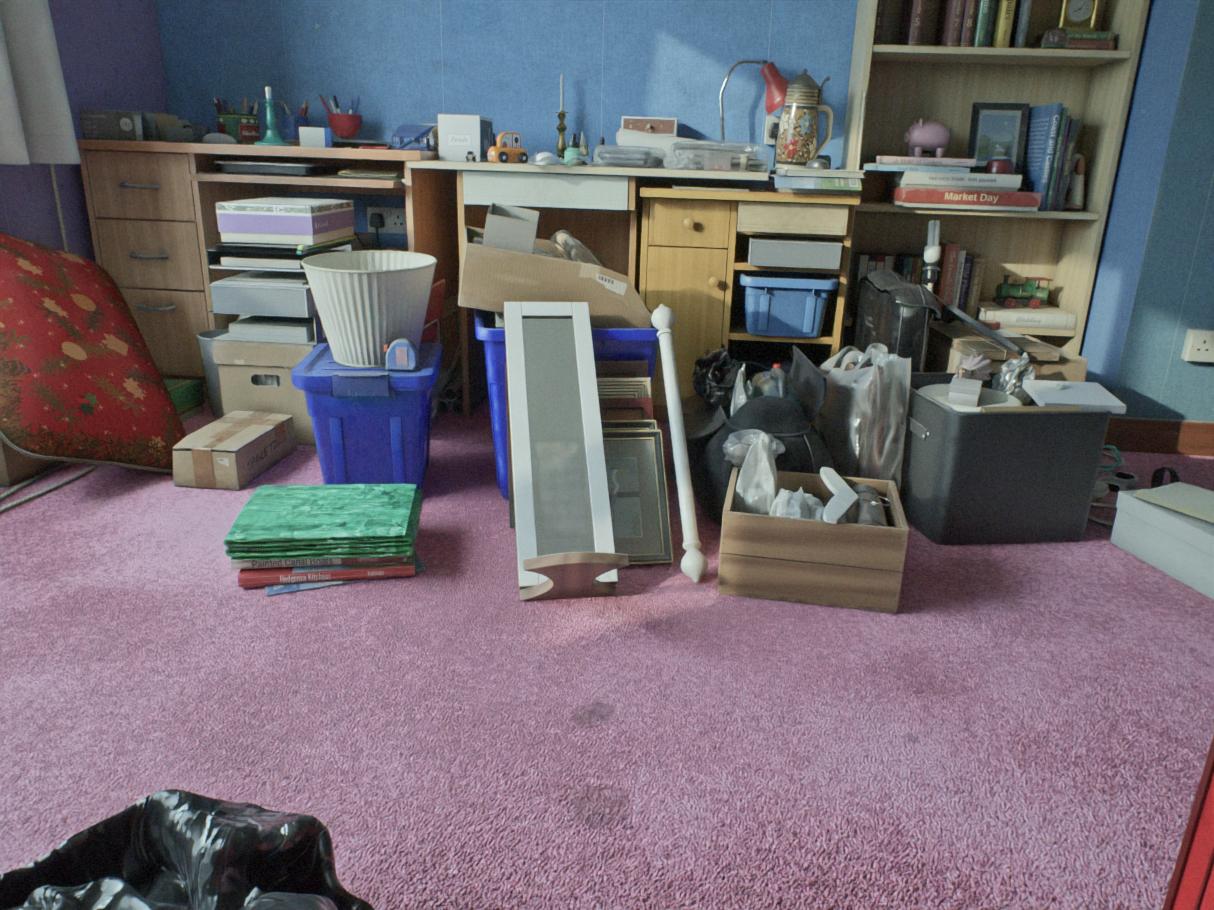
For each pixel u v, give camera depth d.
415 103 2.969
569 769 1.173
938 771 1.191
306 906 0.717
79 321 2.143
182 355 2.714
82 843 0.752
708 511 1.950
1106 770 1.206
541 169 2.403
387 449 1.985
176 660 1.389
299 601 1.578
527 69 2.905
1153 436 2.569
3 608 1.521
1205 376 2.517
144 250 2.617
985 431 1.822
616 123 2.935
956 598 1.673
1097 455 1.878
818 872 1.016
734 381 2.052
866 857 1.040
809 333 2.544
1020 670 1.442
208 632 1.468
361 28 2.908
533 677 1.375
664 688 1.356
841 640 1.512
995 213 2.664
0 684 1.313
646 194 2.420
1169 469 2.197
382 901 0.956
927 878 1.012
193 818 0.773
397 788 1.127
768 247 2.450
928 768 1.196
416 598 1.607
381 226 3.057
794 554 1.604
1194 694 1.389
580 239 3.013
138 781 1.122
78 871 0.756
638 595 1.643
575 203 2.453
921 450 1.947
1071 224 2.837
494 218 1.881
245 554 1.595
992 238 2.927
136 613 1.520
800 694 1.355
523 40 2.878
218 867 0.741
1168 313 2.470
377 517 1.685
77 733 1.209
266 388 2.351
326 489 1.812
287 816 0.827
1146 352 2.509
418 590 1.633
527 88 2.924
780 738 1.250
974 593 1.694
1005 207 2.640
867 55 2.550
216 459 2.047
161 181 2.547
